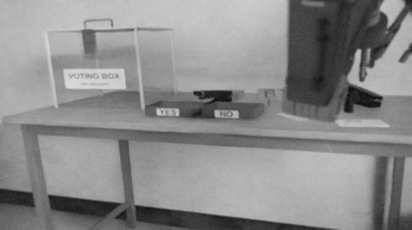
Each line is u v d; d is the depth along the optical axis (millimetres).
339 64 556
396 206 1305
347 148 834
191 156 1598
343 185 1426
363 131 792
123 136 1012
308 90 582
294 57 542
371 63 982
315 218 1497
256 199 1556
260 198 1550
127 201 1664
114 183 1766
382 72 1279
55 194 1903
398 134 760
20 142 1883
